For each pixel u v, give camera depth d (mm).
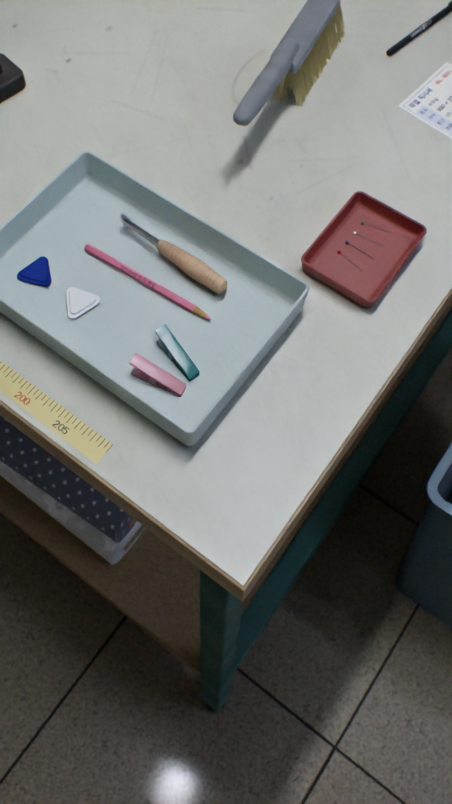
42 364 782
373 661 1475
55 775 1381
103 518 1255
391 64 997
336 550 1579
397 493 1638
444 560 1312
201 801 1362
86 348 787
